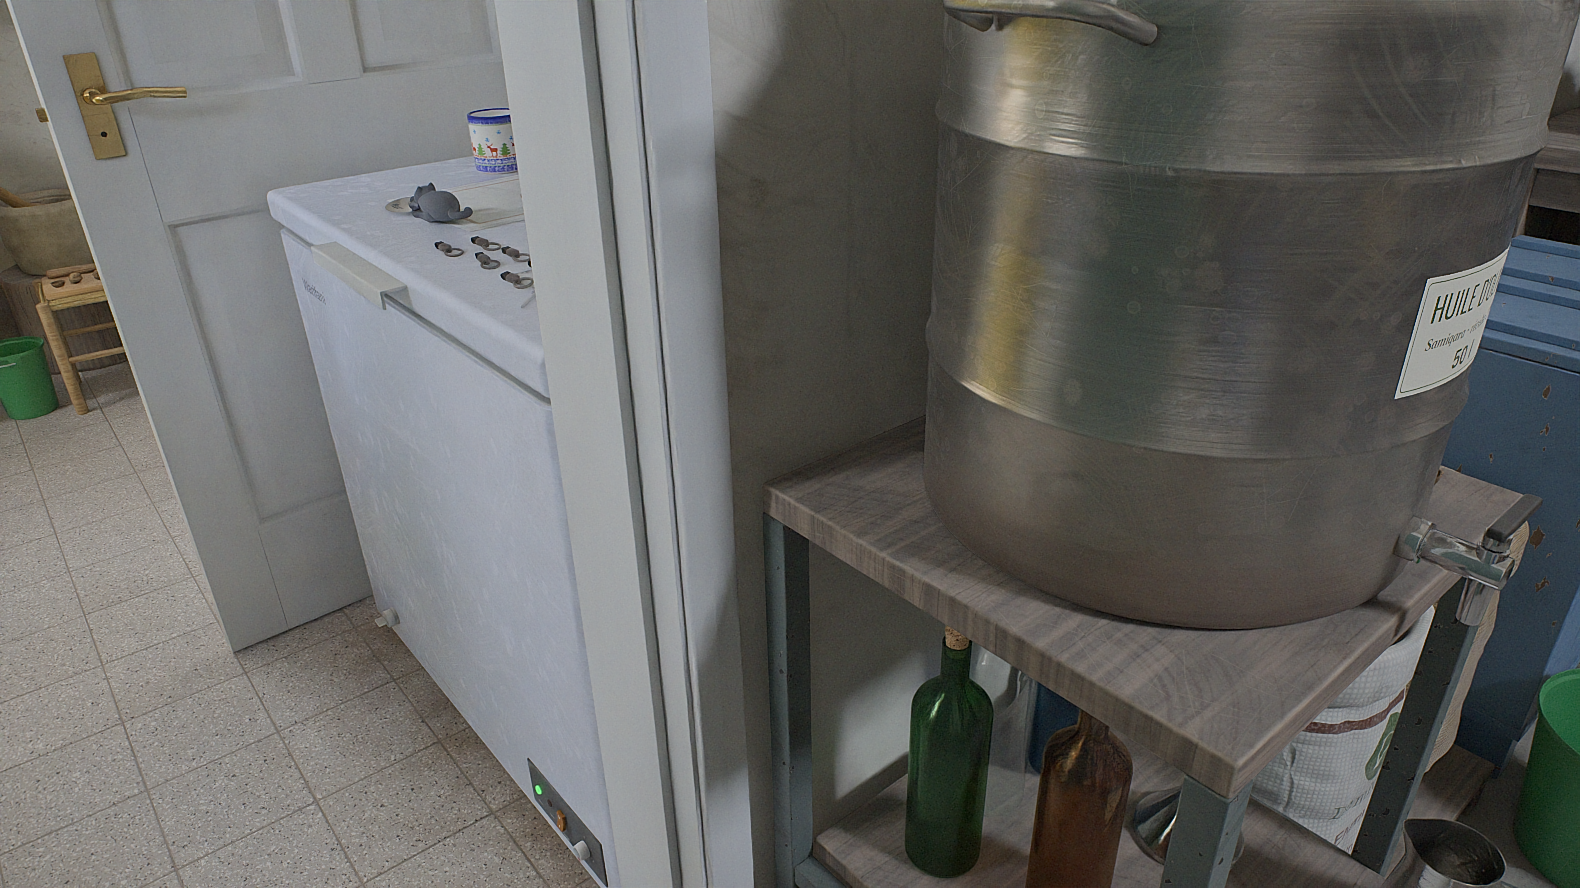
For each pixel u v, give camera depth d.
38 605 2.111
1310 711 0.638
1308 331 0.579
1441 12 0.503
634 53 0.689
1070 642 0.683
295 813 1.603
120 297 1.622
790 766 1.010
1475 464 1.466
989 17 0.600
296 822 1.587
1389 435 0.624
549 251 0.877
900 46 0.838
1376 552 0.676
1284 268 0.563
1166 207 0.567
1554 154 1.731
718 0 0.715
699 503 0.857
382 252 1.310
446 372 1.232
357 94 1.757
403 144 1.838
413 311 1.295
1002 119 0.620
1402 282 0.571
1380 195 0.544
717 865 1.057
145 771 1.689
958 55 0.655
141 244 1.616
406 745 1.732
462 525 1.381
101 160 1.543
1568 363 1.338
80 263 3.160
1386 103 0.521
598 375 0.879
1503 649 1.516
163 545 2.307
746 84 0.755
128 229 1.597
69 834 1.572
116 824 1.589
